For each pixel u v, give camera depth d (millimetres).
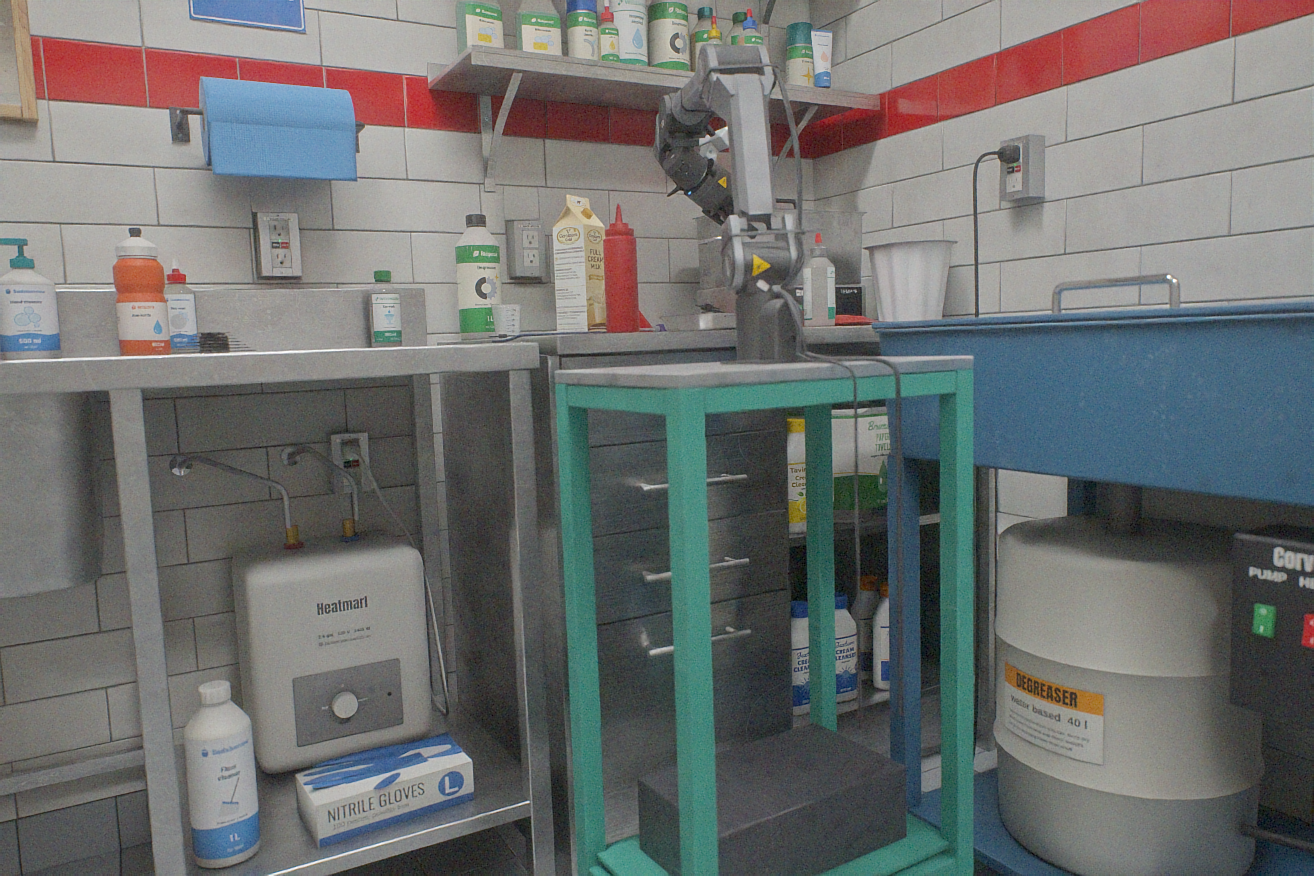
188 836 1410
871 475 1865
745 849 1121
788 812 1153
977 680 1864
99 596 1691
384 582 1646
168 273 1707
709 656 1006
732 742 1677
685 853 1031
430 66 1902
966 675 1225
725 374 991
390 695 1661
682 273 2228
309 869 1323
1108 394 1150
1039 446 1248
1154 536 1386
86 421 1207
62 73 1607
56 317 1561
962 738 1230
